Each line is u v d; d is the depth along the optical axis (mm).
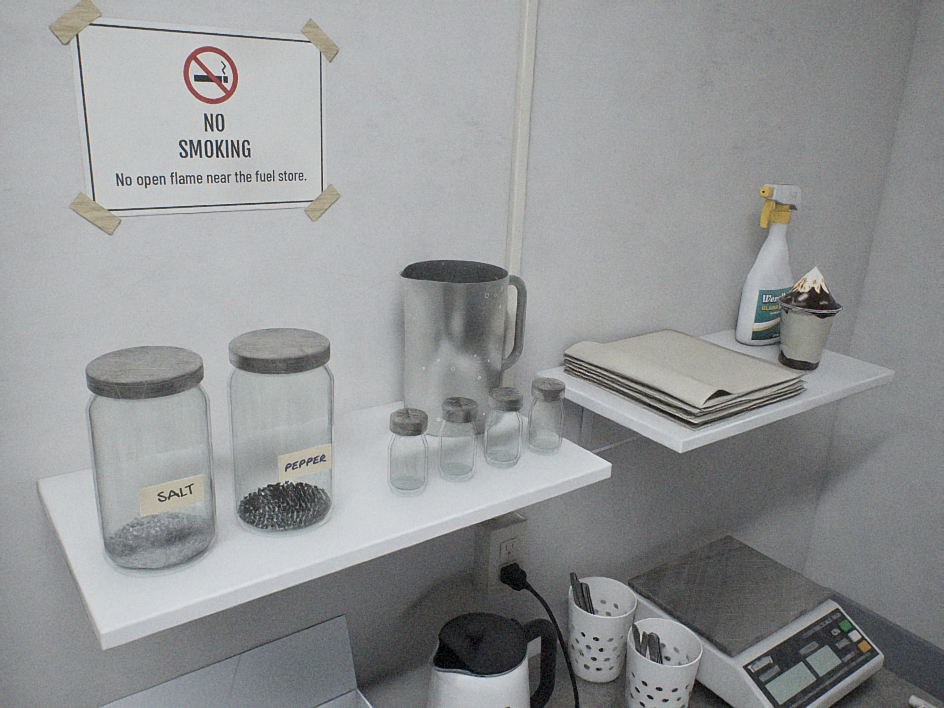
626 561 1462
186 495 642
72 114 728
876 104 1525
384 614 1138
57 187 737
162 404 856
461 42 948
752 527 1708
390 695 1192
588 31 1057
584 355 1138
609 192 1166
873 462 1736
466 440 937
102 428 825
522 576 1176
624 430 1347
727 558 1459
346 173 907
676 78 1181
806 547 1892
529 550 1289
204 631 968
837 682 1246
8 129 702
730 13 1210
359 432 944
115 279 791
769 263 1316
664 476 1457
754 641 1246
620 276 1232
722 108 1262
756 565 1442
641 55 1126
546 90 1043
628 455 1374
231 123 813
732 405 1036
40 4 690
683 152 1237
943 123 1521
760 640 1270
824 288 1206
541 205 1095
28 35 691
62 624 859
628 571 1475
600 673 1274
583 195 1136
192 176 805
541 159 1072
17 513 799
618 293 1240
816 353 1228
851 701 1273
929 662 1617
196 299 845
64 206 745
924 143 1554
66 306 771
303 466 701
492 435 954
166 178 791
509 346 1115
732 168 1320
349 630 1107
